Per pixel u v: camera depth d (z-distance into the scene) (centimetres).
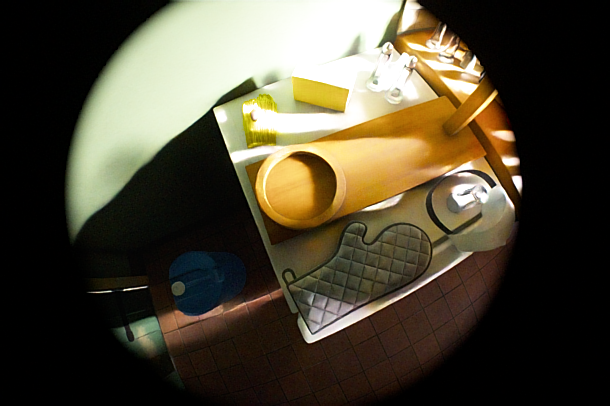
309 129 45.9
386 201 39.9
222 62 40.3
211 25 32.4
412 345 99.9
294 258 37.9
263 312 111.3
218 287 81.9
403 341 101.2
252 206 41.4
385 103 46.8
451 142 41.2
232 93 48.9
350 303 32.6
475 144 40.7
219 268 86.7
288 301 35.8
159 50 32.0
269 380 99.8
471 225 38.2
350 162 41.3
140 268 118.4
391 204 39.6
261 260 119.8
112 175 53.7
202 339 108.3
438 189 39.8
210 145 62.9
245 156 45.0
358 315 34.6
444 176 40.5
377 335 103.5
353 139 42.8
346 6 38.4
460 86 43.8
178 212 95.4
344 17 40.9
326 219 36.7
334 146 42.6
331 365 100.5
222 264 89.4
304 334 34.4
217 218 126.5
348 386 96.1
